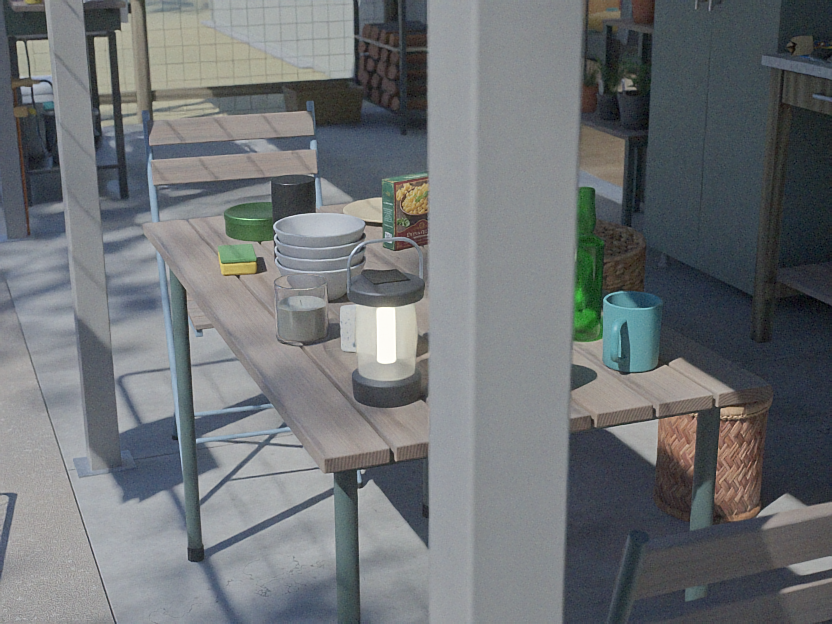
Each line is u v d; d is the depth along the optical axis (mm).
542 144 816
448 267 860
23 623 2585
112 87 5785
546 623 929
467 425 862
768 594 1241
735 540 1172
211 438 3067
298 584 2718
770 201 3934
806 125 4120
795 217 4209
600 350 1923
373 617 2596
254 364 1878
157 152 6921
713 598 1229
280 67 10041
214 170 3156
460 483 887
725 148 4317
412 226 2441
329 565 2791
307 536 2914
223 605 2642
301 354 1915
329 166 6566
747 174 4221
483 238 821
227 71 9857
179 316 2634
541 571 914
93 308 3107
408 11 8027
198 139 3143
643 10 5166
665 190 4694
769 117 3888
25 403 3657
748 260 4272
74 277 3070
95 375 3157
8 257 5046
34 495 3116
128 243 5226
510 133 806
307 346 1947
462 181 821
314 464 3267
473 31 780
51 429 3485
